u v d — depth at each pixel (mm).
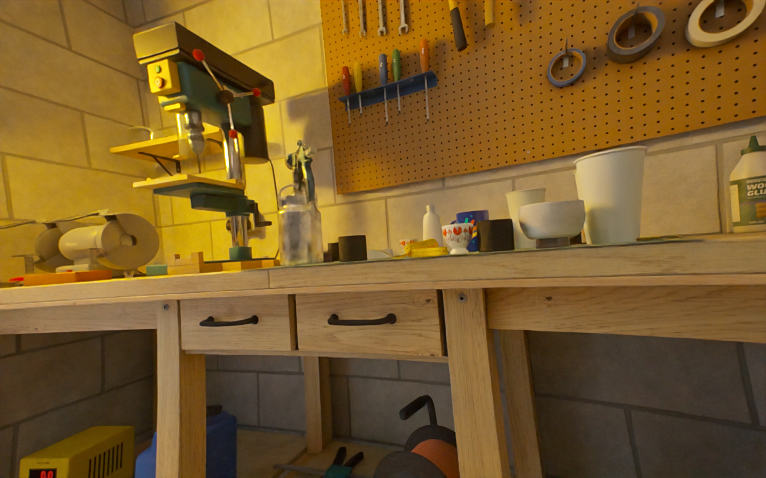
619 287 584
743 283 470
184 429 962
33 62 1598
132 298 913
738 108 1015
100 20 1814
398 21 1362
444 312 676
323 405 1456
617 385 1137
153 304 1012
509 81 1213
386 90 1369
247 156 1379
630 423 1130
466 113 1267
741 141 1033
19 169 1519
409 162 1353
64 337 1583
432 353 685
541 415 1218
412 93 1344
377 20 1395
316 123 1543
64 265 1472
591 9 1130
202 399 1004
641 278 503
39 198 1553
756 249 466
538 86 1180
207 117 1274
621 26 1073
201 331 922
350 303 754
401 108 1362
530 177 1213
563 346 1186
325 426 1461
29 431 1505
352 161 1449
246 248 1317
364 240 745
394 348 716
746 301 536
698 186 1060
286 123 1604
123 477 1398
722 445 1062
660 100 1069
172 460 957
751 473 1047
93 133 1721
